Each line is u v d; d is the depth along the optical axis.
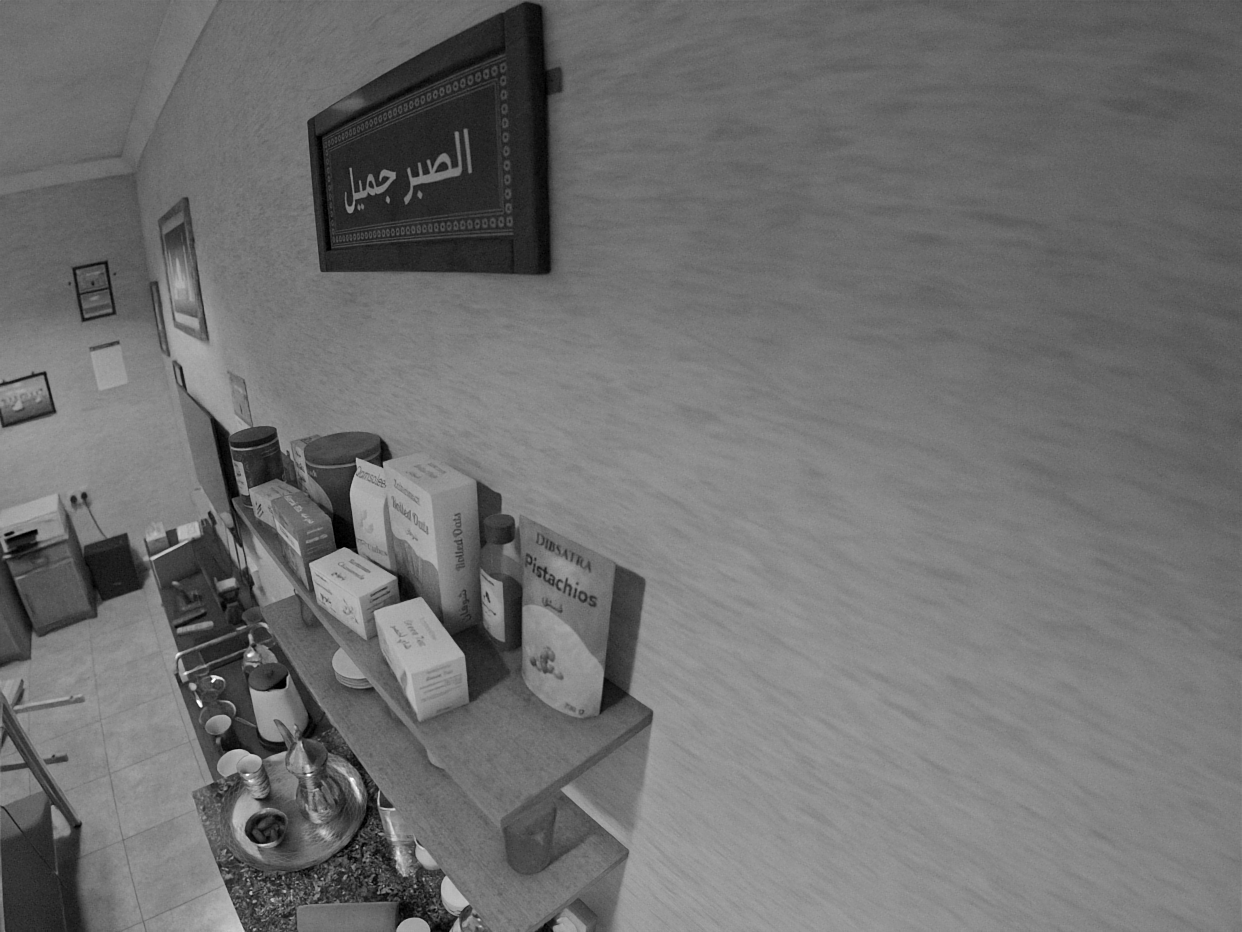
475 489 0.706
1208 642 0.193
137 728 2.608
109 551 3.581
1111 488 0.233
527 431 0.665
